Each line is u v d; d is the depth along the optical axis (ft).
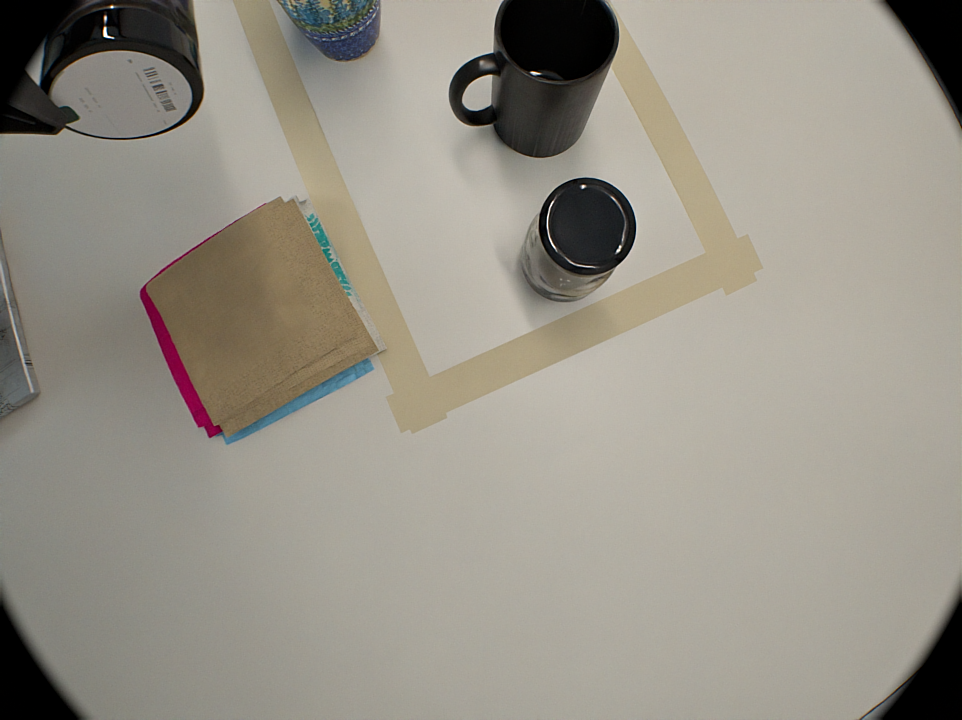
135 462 1.202
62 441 1.205
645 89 1.234
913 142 1.230
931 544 1.187
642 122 1.230
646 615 1.185
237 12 1.247
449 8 1.244
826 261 1.217
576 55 1.112
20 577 1.190
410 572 1.191
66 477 1.201
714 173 1.226
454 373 1.208
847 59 1.239
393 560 1.192
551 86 0.907
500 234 1.221
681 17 1.243
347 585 1.190
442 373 1.208
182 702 1.178
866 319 1.211
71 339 1.215
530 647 1.183
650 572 1.189
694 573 1.189
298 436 1.204
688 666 1.180
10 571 1.190
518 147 1.198
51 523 1.196
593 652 1.182
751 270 1.215
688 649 1.181
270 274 1.162
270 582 1.191
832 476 1.196
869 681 1.173
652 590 1.188
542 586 1.189
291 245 1.168
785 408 1.203
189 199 1.227
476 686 1.180
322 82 1.238
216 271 1.159
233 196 1.227
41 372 1.212
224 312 1.160
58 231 1.226
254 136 1.233
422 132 1.231
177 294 1.150
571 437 1.202
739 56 1.238
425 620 1.187
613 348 1.210
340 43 1.128
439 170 1.227
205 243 1.146
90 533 1.195
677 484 1.197
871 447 1.198
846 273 1.216
